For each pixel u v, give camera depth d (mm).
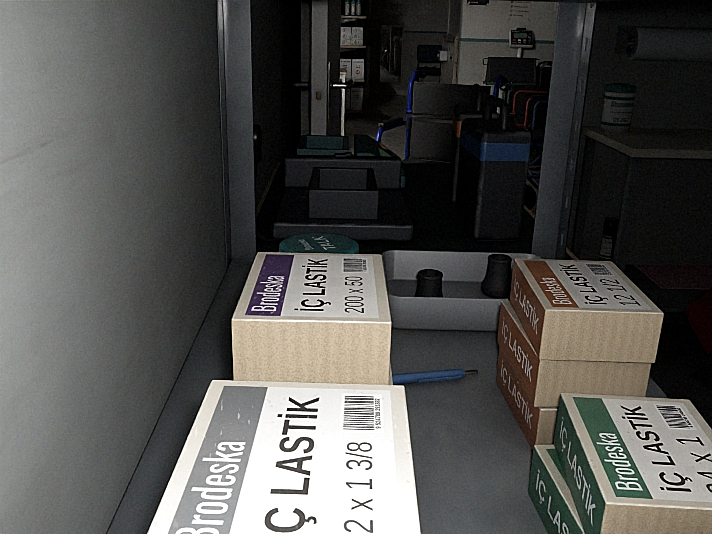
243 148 910
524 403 558
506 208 1063
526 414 553
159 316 591
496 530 454
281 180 1456
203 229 778
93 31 420
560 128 906
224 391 298
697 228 2828
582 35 868
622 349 505
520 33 6634
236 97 889
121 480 492
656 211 2803
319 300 397
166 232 610
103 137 442
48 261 361
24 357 335
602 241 2712
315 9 1703
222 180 899
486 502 480
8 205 316
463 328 744
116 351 476
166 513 223
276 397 294
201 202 764
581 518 401
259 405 288
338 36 2380
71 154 390
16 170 323
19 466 331
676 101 2658
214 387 301
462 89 3442
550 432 528
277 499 231
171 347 636
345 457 255
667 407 449
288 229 1043
